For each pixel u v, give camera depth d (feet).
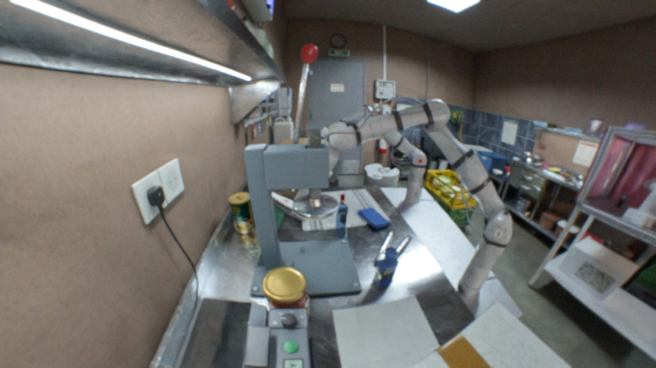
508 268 4.389
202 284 1.353
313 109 10.429
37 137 0.292
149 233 0.931
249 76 2.141
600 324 1.923
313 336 1.094
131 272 0.706
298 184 1.298
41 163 0.309
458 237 2.838
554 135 5.429
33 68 0.248
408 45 9.276
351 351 0.981
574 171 4.498
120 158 0.704
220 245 1.888
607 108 3.159
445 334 0.996
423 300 1.327
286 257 1.801
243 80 2.426
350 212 2.640
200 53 0.876
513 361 0.400
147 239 0.902
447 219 3.371
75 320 0.346
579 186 3.652
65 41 0.284
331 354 0.964
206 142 1.875
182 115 1.348
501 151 9.070
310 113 10.499
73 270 0.389
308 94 10.040
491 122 9.588
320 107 10.427
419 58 9.643
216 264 1.652
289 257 1.803
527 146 7.082
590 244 2.616
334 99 10.328
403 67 9.848
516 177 6.470
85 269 0.440
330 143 1.878
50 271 0.308
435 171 7.444
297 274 1.159
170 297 1.004
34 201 0.287
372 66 9.727
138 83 0.762
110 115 0.603
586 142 4.040
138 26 0.379
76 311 0.360
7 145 0.215
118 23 0.321
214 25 0.442
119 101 0.647
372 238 2.149
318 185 1.317
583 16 2.685
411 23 7.739
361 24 8.613
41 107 0.292
